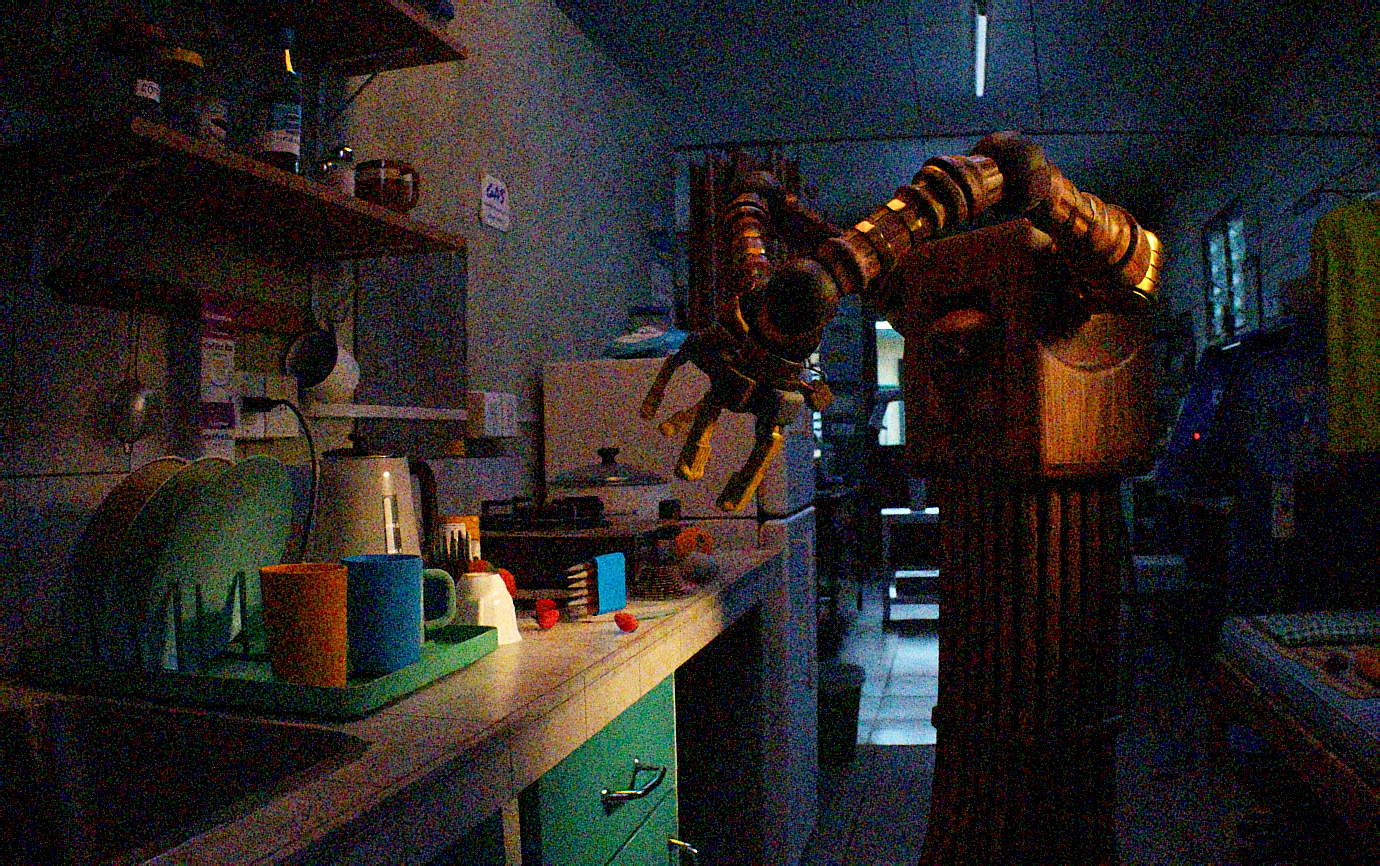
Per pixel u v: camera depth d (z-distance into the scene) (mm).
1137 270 1399
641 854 1346
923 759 3617
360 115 1827
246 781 874
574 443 2574
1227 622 3190
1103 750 1604
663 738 1465
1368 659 2238
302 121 1648
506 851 986
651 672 1371
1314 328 3683
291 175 1249
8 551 1037
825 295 1116
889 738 3911
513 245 2510
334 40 1598
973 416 1620
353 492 1499
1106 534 1605
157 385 1302
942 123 6186
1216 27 4396
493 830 915
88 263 1186
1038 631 1586
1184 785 3085
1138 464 1578
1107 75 5188
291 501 1164
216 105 1257
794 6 4422
